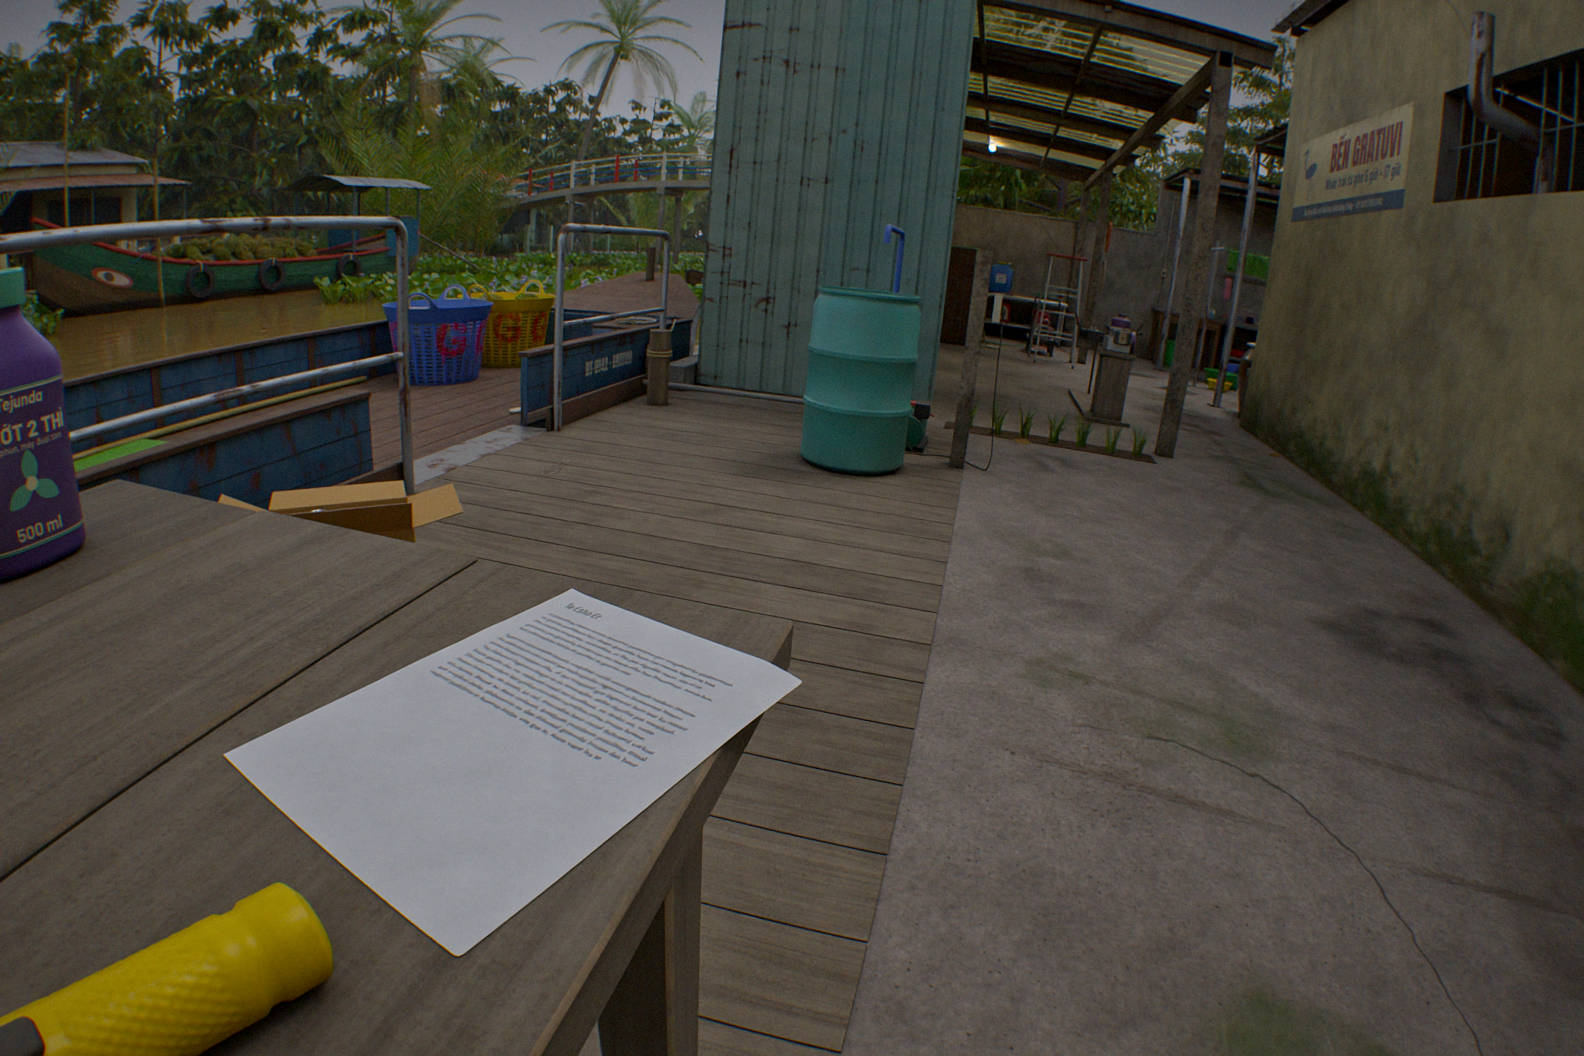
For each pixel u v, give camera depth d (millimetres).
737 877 1194
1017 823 1374
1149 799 1455
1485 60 2347
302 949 170
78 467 2507
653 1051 461
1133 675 1938
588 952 213
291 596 392
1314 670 2026
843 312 3182
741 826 1310
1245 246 6592
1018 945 1099
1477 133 4764
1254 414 5834
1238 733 1697
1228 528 3271
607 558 2335
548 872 240
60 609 338
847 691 1760
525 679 347
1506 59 2391
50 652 299
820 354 3298
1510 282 2544
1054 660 1986
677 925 425
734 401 4728
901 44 4110
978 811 1402
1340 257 4353
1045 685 1861
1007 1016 974
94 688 282
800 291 4727
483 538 2388
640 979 437
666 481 3102
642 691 350
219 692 300
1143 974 1043
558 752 301
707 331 4939
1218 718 1758
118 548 421
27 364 344
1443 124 3041
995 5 4304
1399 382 3538
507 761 291
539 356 3749
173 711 281
